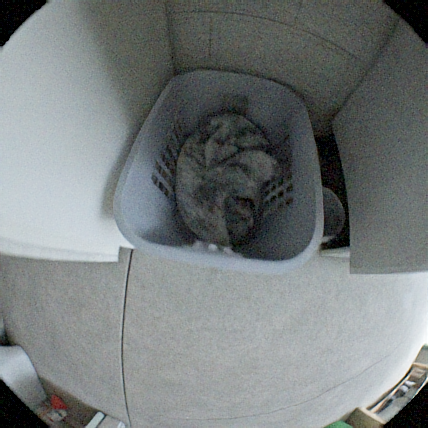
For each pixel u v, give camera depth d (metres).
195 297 0.470
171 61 0.391
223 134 0.418
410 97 0.115
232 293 0.478
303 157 0.335
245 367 0.403
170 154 0.596
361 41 0.149
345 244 0.534
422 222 0.144
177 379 0.377
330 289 0.486
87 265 0.470
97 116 0.208
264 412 0.319
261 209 0.529
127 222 0.256
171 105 0.376
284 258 0.265
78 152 0.192
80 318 0.409
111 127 0.258
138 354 0.396
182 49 0.357
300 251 0.259
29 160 0.104
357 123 0.351
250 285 0.487
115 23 0.113
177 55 0.380
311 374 0.380
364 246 0.319
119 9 0.090
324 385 0.350
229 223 0.458
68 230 0.198
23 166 0.096
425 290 0.449
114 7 0.077
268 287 0.486
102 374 0.341
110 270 0.474
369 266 0.285
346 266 0.510
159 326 0.436
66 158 0.170
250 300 0.474
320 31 0.196
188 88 0.415
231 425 0.290
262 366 0.404
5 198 0.076
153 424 0.262
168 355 0.406
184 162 0.435
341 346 0.413
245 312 0.462
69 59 0.091
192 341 0.428
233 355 0.417
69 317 0.401
